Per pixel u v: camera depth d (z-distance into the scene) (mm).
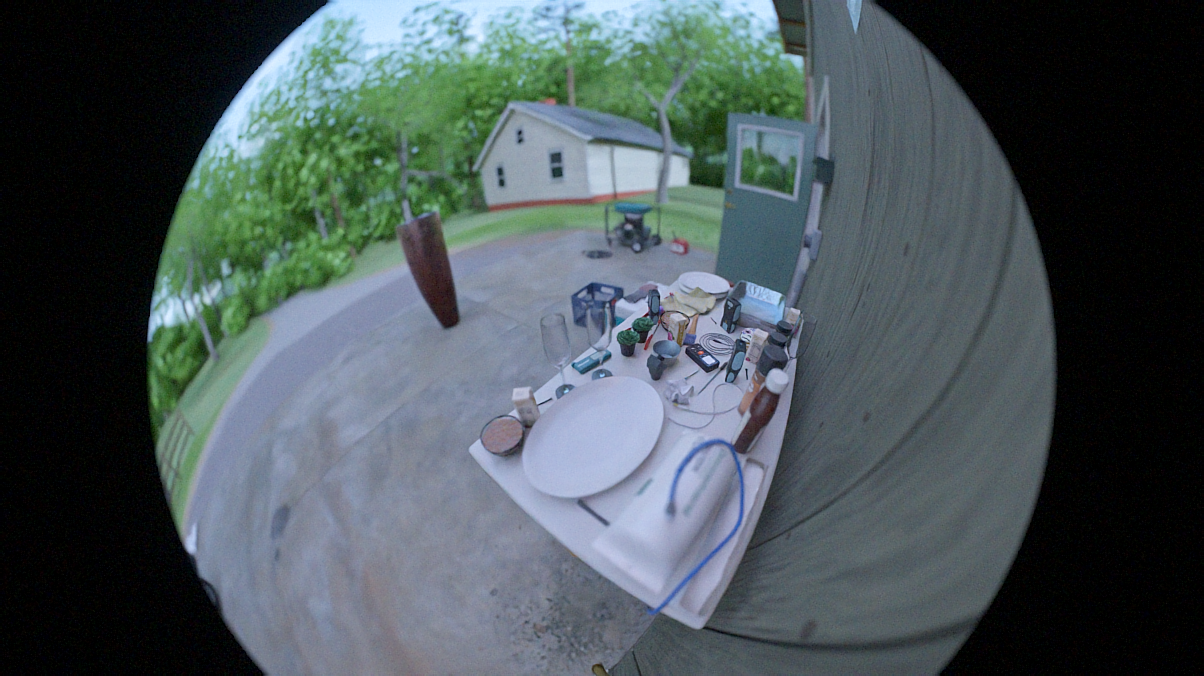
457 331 2356
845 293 474
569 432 568
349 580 631
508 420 561
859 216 388
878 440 188
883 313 251
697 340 809
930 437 96
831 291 624
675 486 335
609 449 532
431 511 1059
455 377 1843
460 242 6053
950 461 60
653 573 297
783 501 418
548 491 445
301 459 1135
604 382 657
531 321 2378
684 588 284
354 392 1751
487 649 578
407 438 1407
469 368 1915
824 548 190
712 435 545
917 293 152
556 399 652
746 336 759
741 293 1026
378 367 2011
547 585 838
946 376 89
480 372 1872
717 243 4381
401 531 943
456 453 1342
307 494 934
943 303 99
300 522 754
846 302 455
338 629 362
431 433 1445
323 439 1326
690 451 388
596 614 741
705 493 337
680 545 291
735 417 575
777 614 179
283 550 522
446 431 1460
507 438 524
